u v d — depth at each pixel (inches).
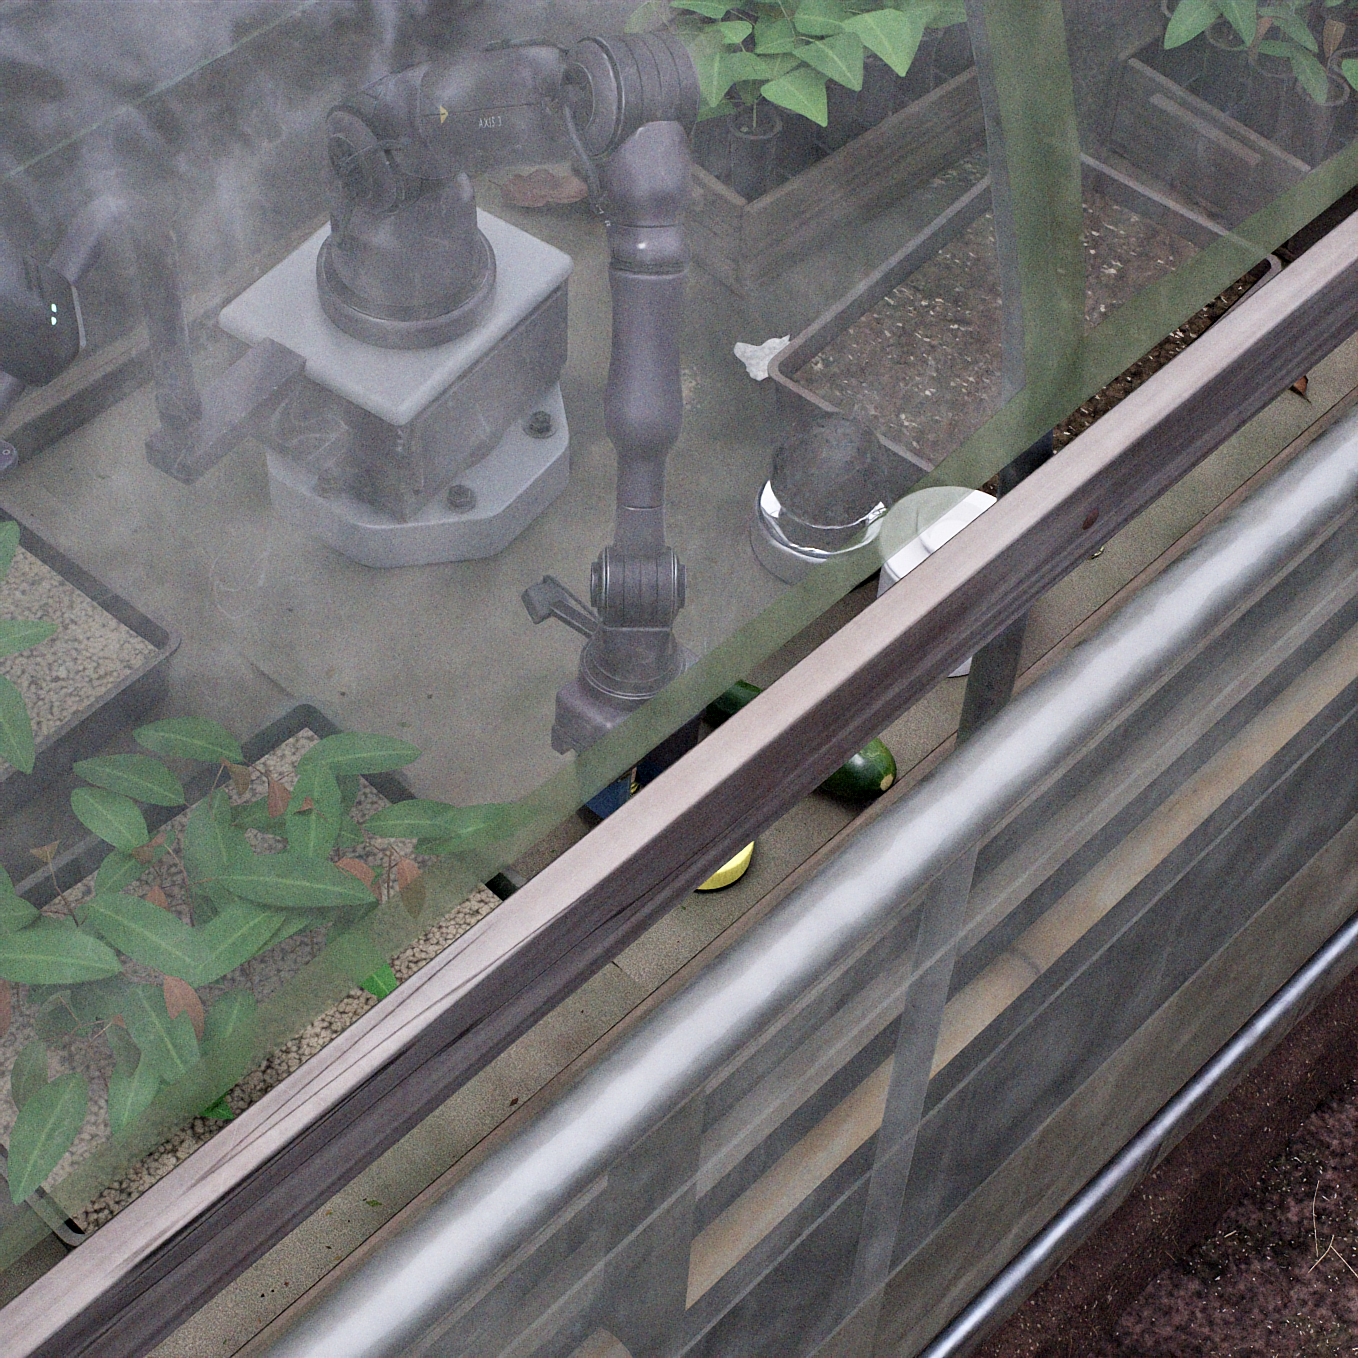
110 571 81.69
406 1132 49.75
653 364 65.62
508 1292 101.79
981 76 51.81
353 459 79.63
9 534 76.09
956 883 69.28
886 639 53.52
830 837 76.73
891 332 86.65
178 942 67.53
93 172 138.91
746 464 85.43
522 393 82.13
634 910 51.68
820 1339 101.10
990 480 82.83
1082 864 114.78
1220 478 86.03
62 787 76.98
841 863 55.61
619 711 69.65
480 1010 49.07
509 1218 50.50
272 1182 46.77
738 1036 53.44
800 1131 106.43
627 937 52.19
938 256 88.90
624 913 51.41
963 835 56.61
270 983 70.90
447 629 81.01
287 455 81.99
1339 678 106.44
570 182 92.62
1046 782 102.99
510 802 77.23
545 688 79.77
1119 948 112.24
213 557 82.35
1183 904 113.71
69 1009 65.53
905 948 111.85
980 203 90.37
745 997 53.52
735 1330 101.19
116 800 71.44
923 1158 105.90
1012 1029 109.66
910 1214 104.40
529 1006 50.60
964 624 55.88
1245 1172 105.45
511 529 82.48
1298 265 60.56
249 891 68.32
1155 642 59.59
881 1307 101.98
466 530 81.37
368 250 76.01
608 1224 83.03
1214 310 87.83
